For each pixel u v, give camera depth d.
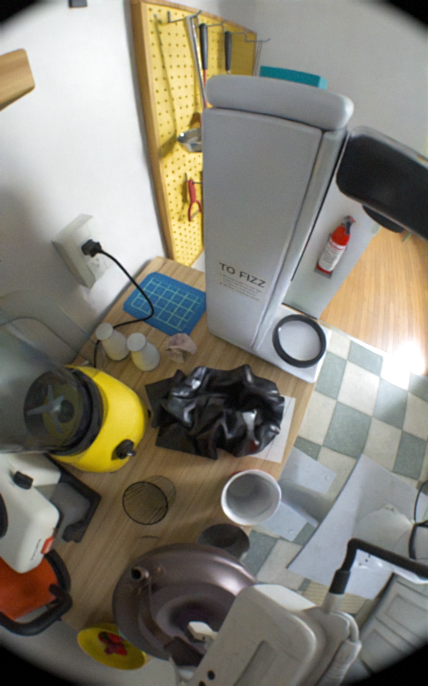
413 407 1.230
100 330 0.379
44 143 0.192
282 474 1.091
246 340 0.409
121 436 0.300
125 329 0.481
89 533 0.286
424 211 0.110
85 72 0.156
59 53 0.103
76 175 0.273
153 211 0.507
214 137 0.143
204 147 0.155
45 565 0.207
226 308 0.357
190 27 0.155
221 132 0.137
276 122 0.113
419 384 1.307
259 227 0.204
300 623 0.050
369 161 0.110
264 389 0.377
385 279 1.772
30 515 0.158
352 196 0.143
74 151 0.242
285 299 1.454
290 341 0.439
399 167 0.100
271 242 0.211
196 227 0.709
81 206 0.318
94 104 0.211
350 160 0.120
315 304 1.346
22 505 0.162
